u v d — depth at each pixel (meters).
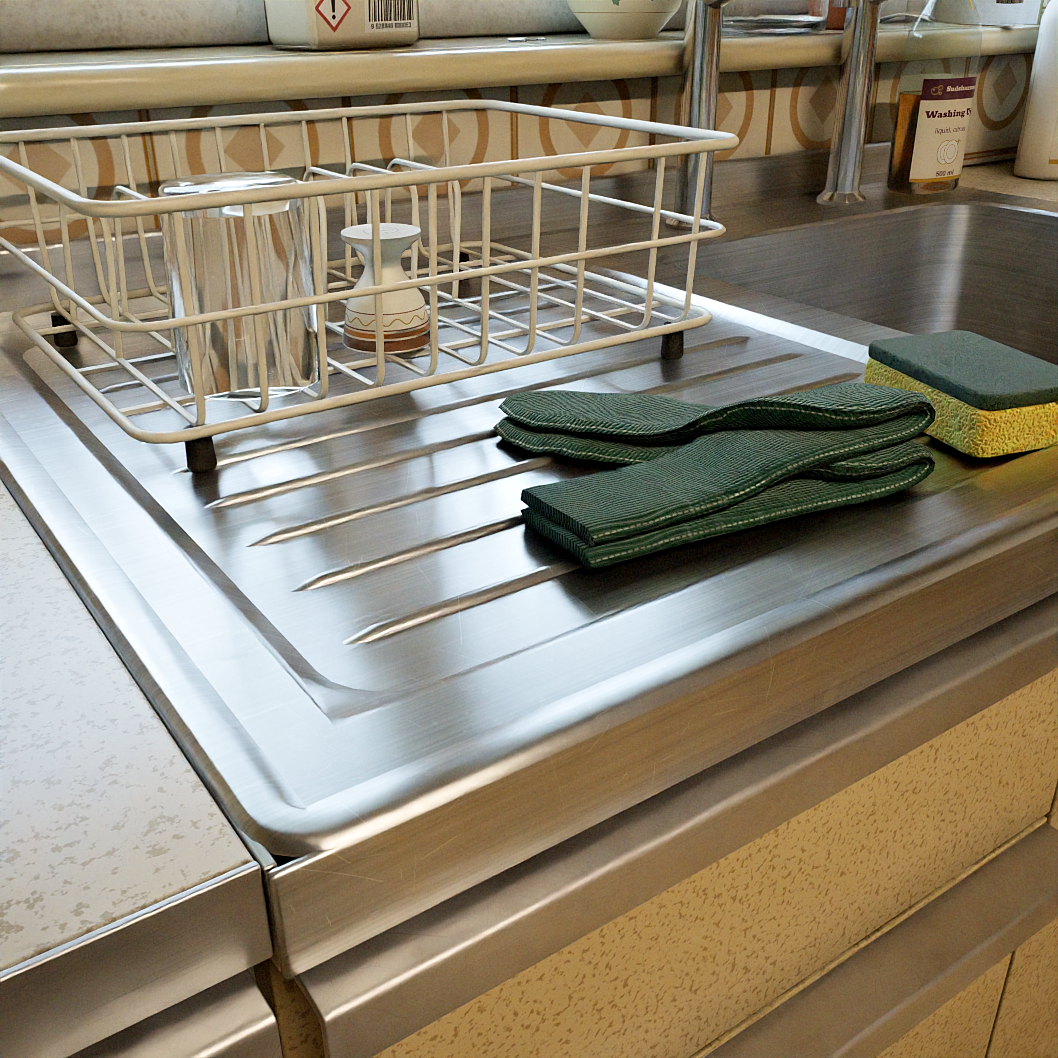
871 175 1.179
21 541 0.431
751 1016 0.502
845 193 1.073
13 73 0.663
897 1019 0.510
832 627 0.378
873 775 0.481
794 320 0.712
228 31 0.895
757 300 0.757
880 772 0.484
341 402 0.524
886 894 0.533
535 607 0.399
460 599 0.399
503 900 0.321
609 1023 0.430
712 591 0.396
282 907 0.278
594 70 0.894
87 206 0.433
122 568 0.414
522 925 0.318
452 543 0.443
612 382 0.623
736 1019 0.490
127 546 0.430
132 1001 0.264
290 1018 0.326
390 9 0.852
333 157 0.833
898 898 0.543
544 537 0.450
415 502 0.480
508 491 0.490
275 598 0.406
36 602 0.388
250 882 0.271
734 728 0.366
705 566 0.427
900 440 0.474
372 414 0.579
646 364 0.652
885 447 0.475
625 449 0.508
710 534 0.437
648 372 0.639
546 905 0.322
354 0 0.824
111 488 0.480
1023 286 1.078
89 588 0.398
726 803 0.360
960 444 0.520
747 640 0.364
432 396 0.603
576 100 0.940
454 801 0.300
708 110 0.933
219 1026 0.272
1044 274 1.058
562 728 0.322
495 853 0.318
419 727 0.325
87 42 0.839
